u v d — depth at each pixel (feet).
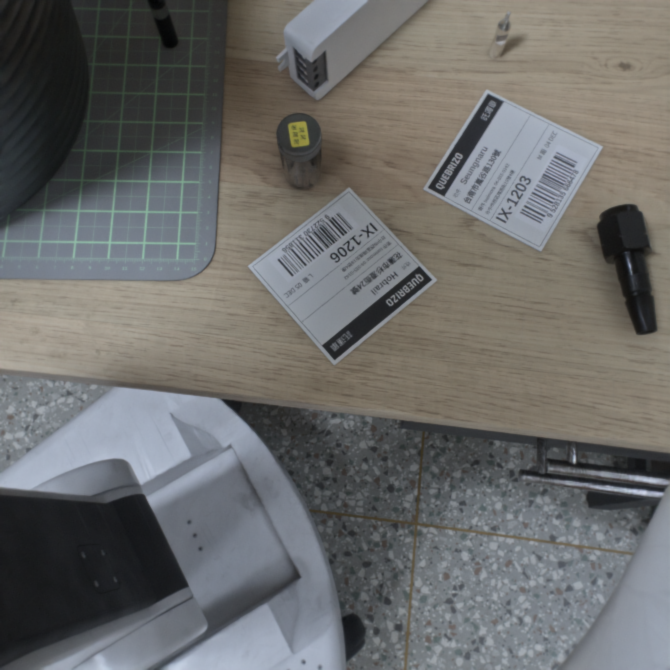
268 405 4.642
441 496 4.470
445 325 1.695
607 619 0.531
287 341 1.689
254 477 3.473
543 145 1.817
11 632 1.387
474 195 1.782
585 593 4.309
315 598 3.278
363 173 1.808
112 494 2.366
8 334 1.703
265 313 1.709
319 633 3.117
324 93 1.859
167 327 1.703
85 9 1.940
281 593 3.244
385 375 1.663
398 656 4.226
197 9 1.937
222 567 3.431
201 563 3.437
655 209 1.769
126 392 3.410
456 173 1.799
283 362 1.675
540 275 1.726
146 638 2.186
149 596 2.209
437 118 1.848
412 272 1.728
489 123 1.836
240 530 3.476
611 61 1.884
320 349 1.678
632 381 1.652
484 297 1.713
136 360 1.681
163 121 1.847
